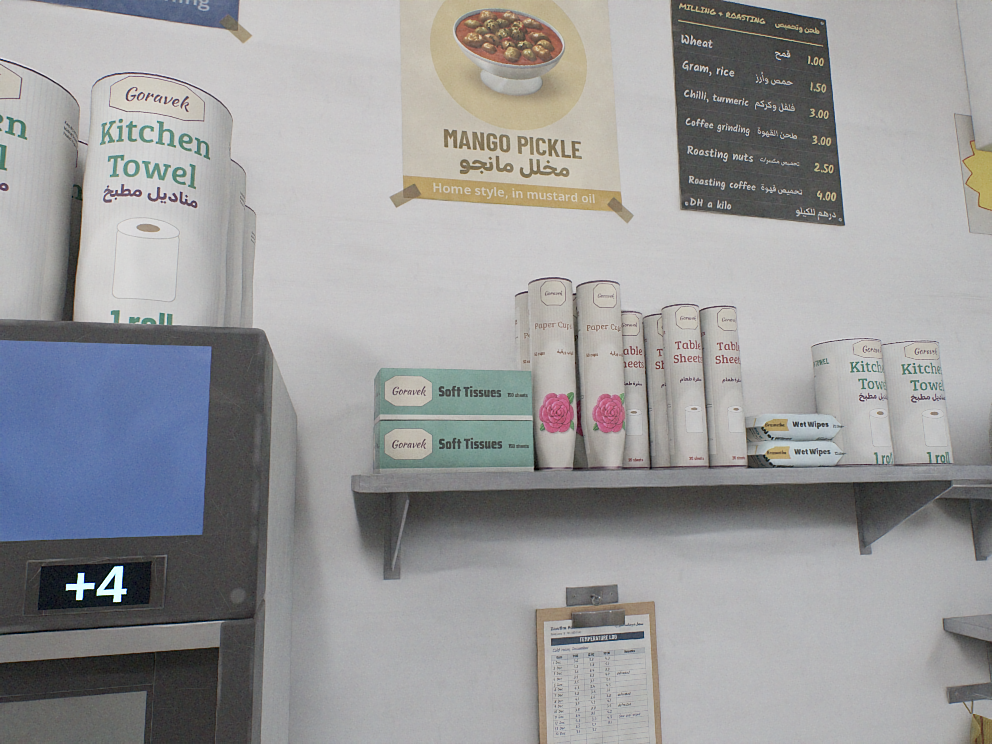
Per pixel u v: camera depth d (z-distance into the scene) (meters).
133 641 0.418
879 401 1.147
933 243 1.526
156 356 0.444
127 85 0.537
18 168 0.518
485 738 1.121
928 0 1.640
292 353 1.140
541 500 1.208
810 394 1.383
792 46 1.506
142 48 1.156
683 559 1.258
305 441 1.123
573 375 1.023
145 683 0.456
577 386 1.098
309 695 1.065
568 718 1.138
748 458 1.119
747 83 1.459
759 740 1.240
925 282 1.503
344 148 1.217
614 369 1.030
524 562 1.183
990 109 1.567
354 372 1.160
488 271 1.250
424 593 1.133
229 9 1.202
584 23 1.383
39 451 0.419
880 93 1.556
